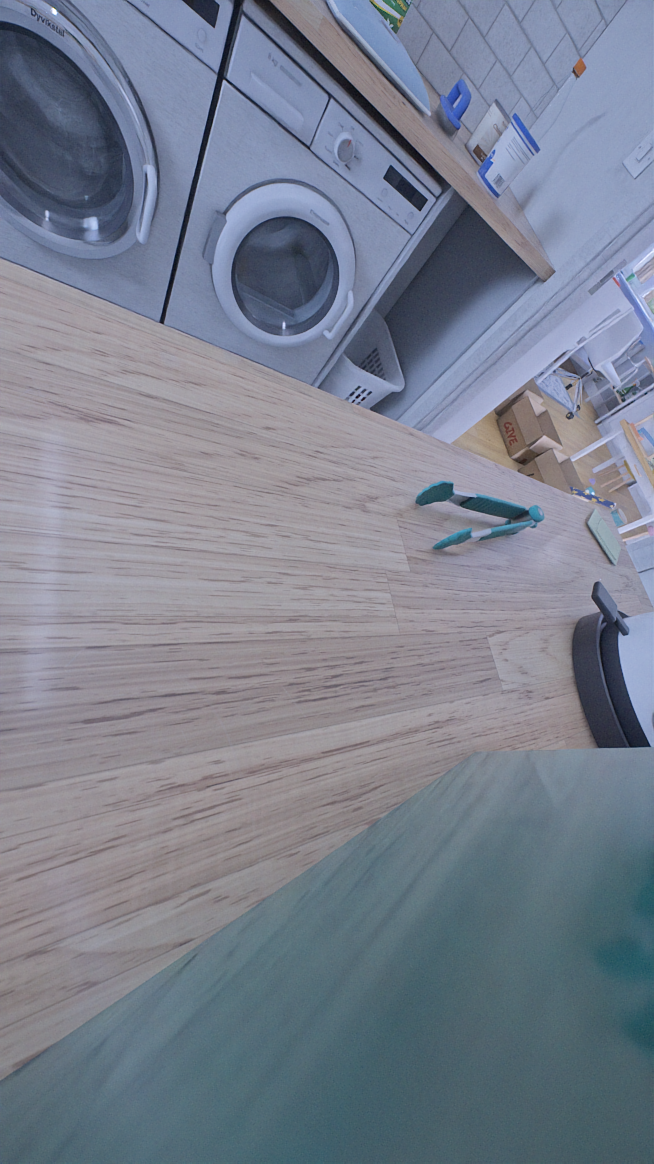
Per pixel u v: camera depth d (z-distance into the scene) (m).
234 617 0.167
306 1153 0.057
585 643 0.325
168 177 0.929
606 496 4.048
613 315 3.825
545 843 0.114
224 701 0.151
